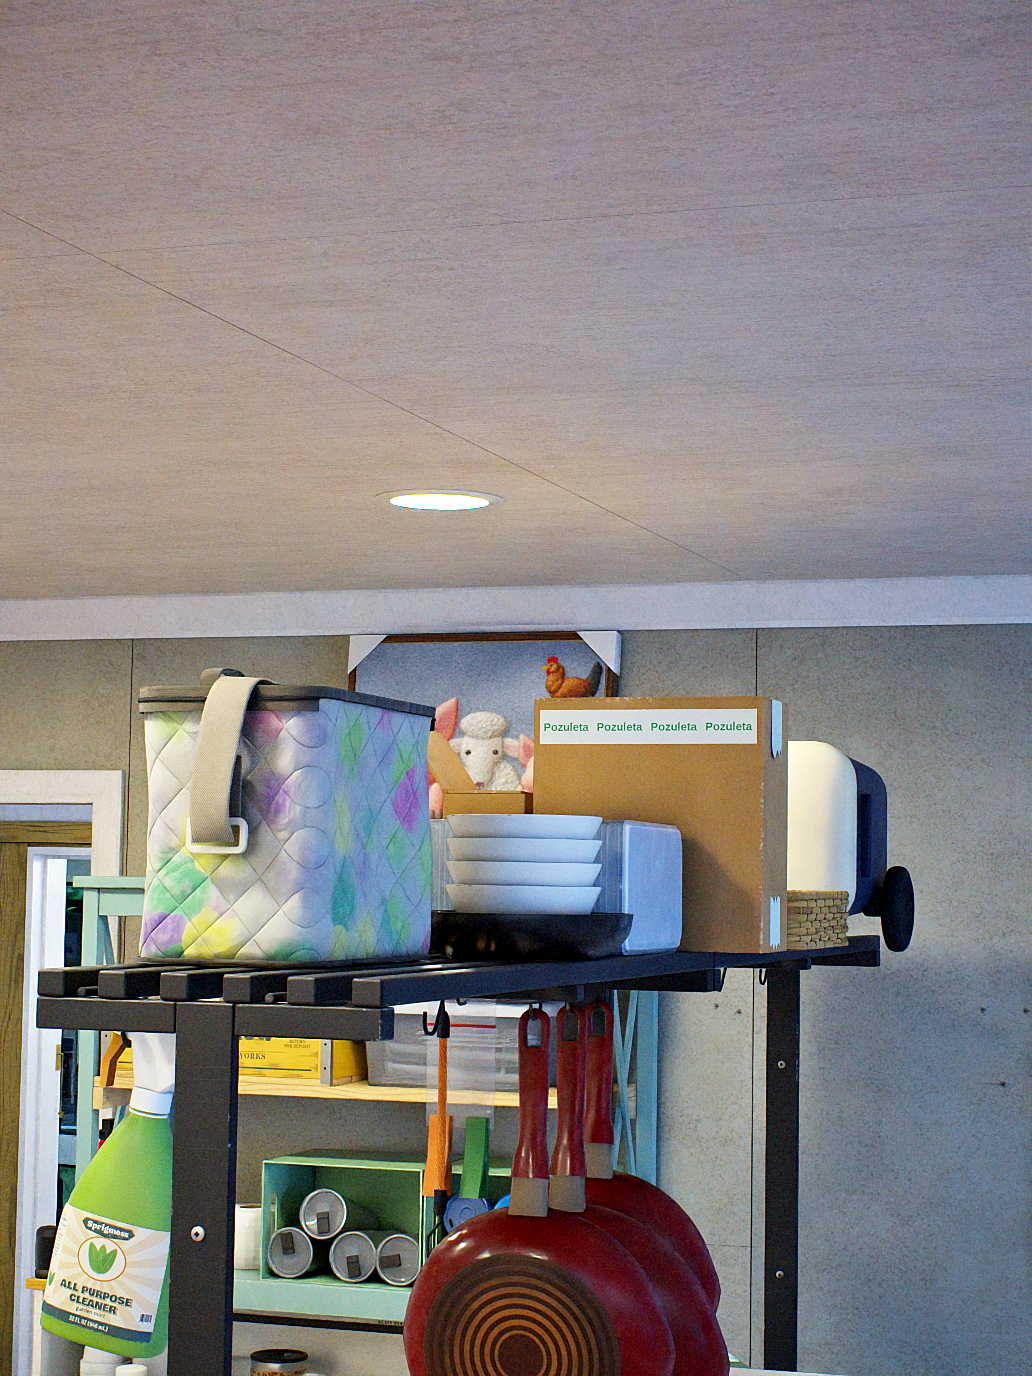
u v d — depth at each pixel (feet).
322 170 6.113
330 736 6.997
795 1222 12.693
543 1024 8.462
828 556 13.198
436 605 15.014
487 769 14.752
